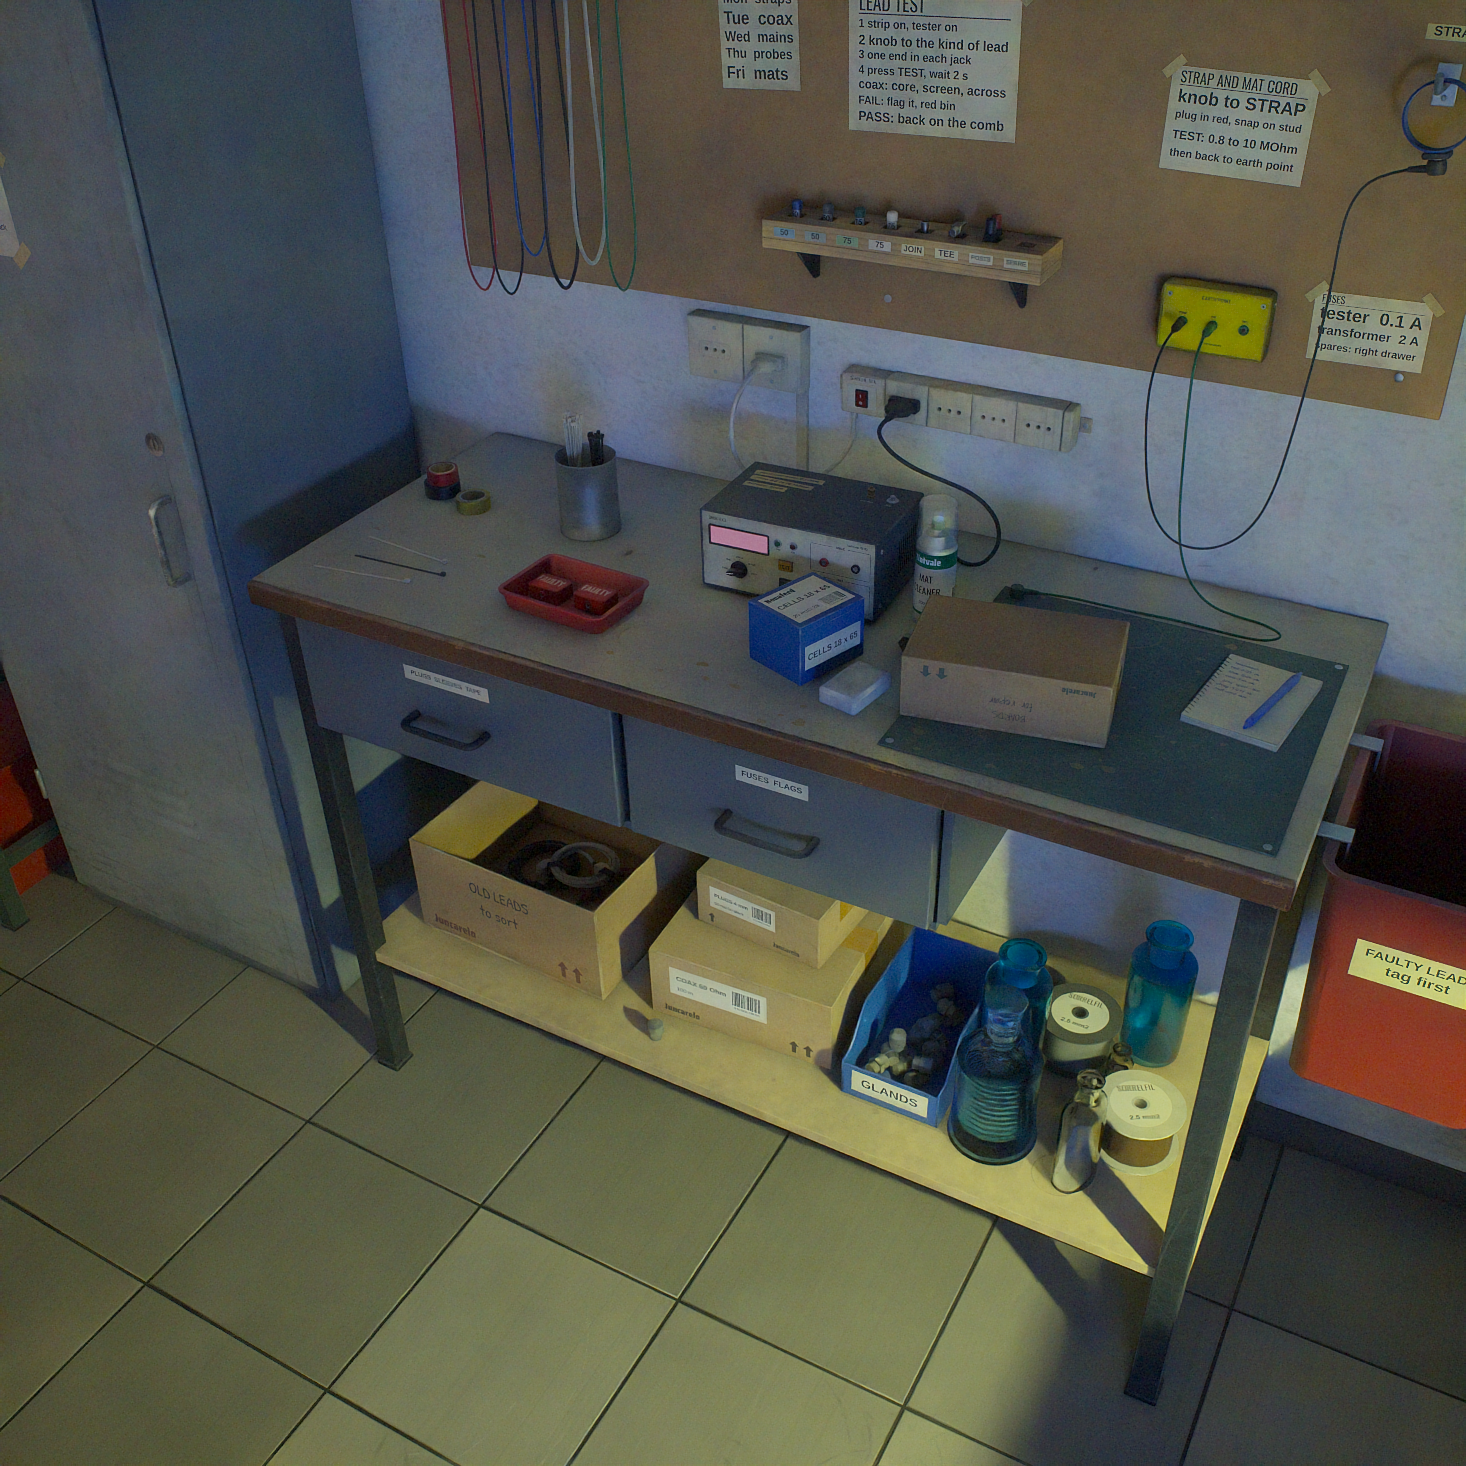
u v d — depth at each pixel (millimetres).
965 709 1556
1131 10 1515
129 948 2643
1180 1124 1850
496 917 2188
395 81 2031
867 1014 2007
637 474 2120
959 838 1585
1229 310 1599
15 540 2241
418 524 2004
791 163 1789
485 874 2148
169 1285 2058
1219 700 1583
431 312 2211
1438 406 1566
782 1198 2163
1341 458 1663
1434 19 1387
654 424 2114
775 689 1641
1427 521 1651
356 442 2214
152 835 2492
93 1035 2466
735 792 1659
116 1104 2338
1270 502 1730
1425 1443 1820
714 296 1937
